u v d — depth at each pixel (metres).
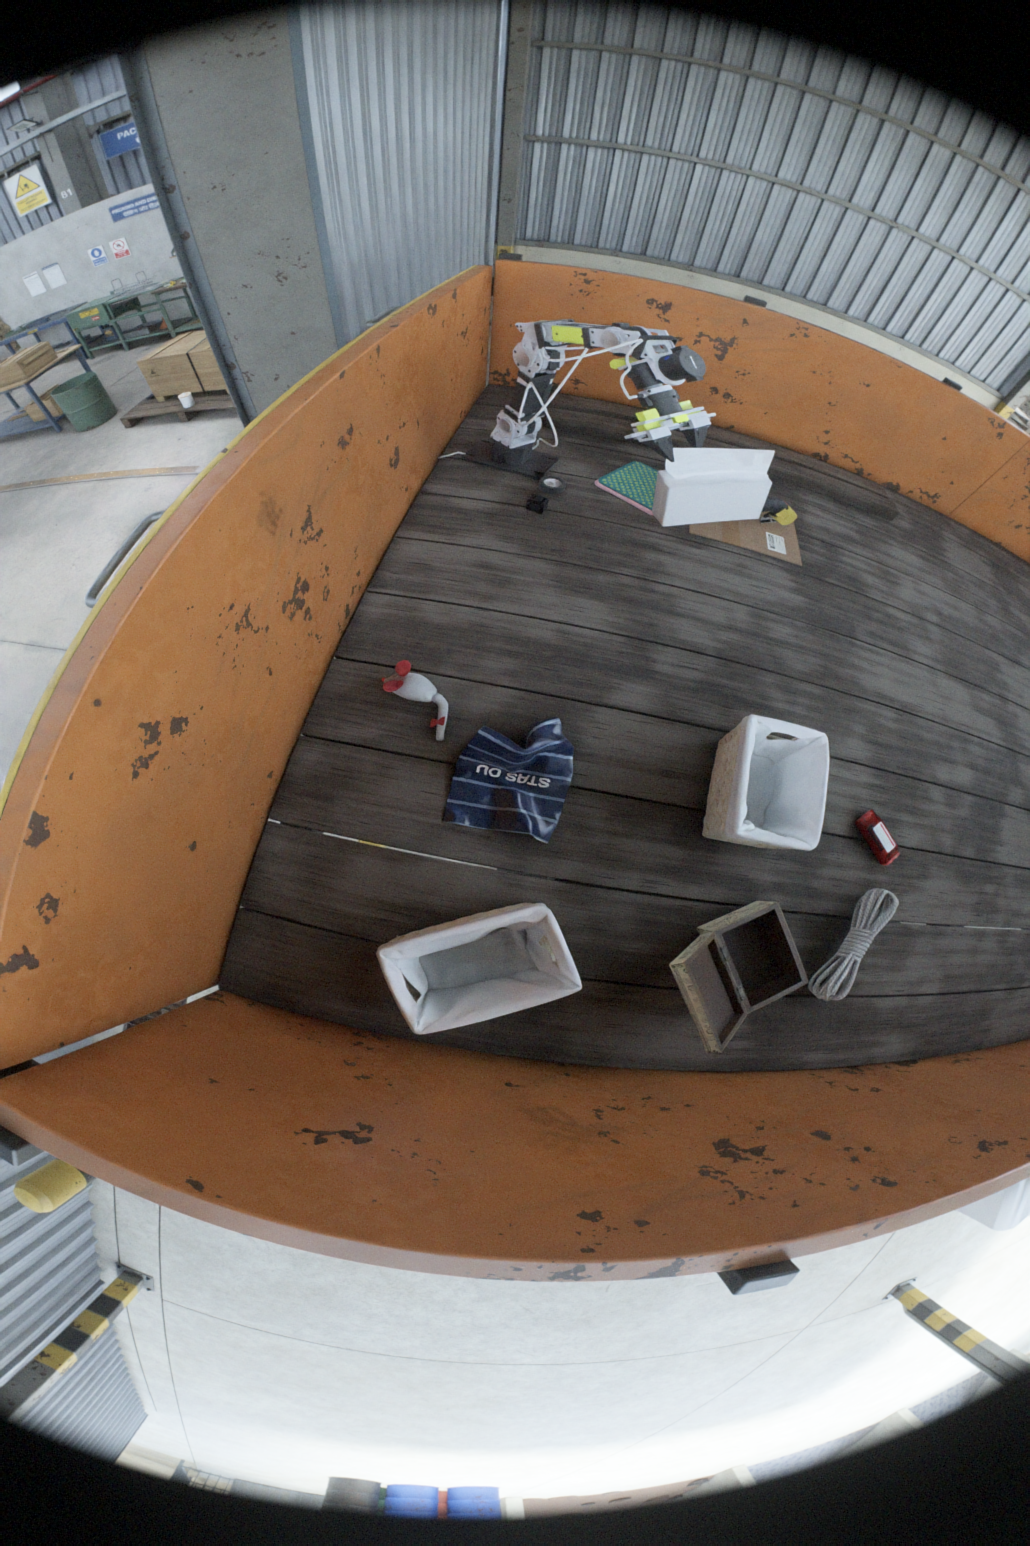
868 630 0.967
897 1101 0.463
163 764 0.496
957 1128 0.319
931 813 0.830
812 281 1.815
